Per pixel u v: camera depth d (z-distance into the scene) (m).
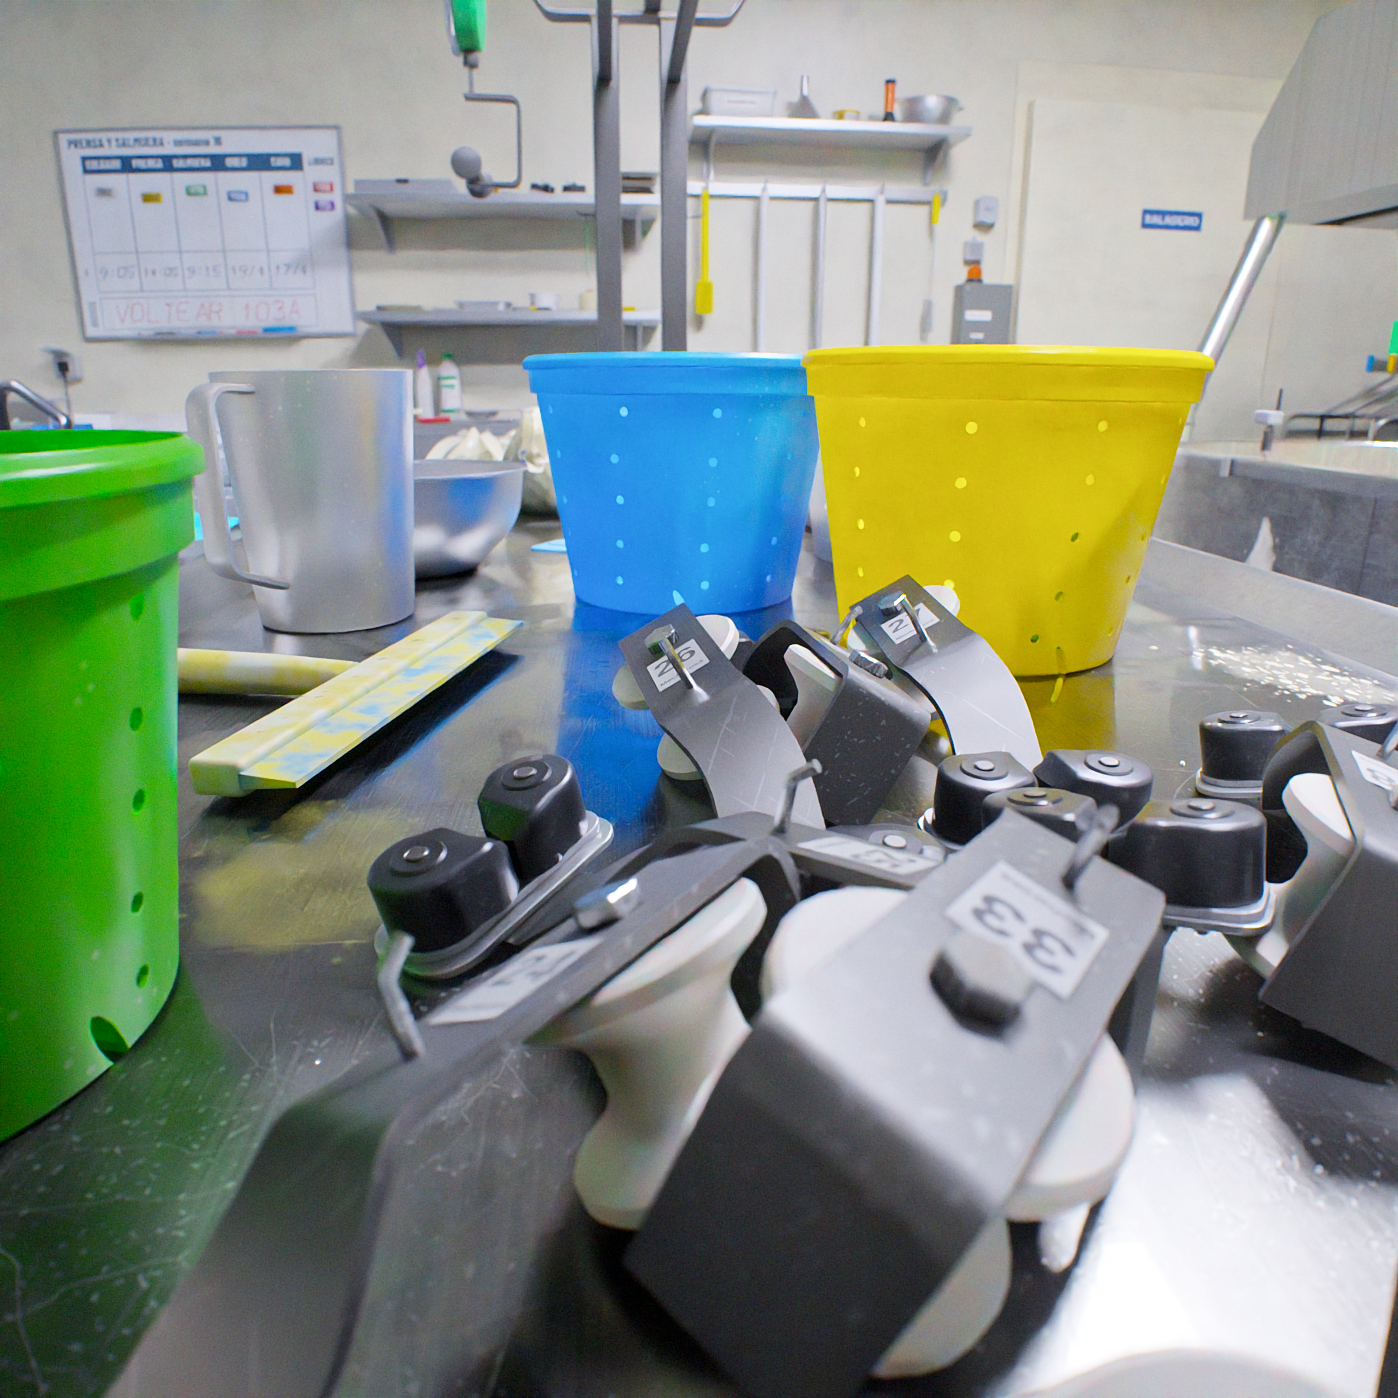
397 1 3.222
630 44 3.333
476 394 3.662
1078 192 3.549
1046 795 0.305
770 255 3.601
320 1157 0.149
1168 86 3.524
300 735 0.453
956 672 0.430
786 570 0.799
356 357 3.579
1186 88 3.532
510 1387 0.172
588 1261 0.198
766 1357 0.133
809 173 3.522
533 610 0.783
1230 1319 0.183
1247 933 0.261
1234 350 3.789
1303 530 1.715
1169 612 0.788
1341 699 0.566
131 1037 0.258
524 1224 0.207
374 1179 0.138
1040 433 0.535
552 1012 0.171
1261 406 3.948
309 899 0.341
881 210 3.491
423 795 0.429
